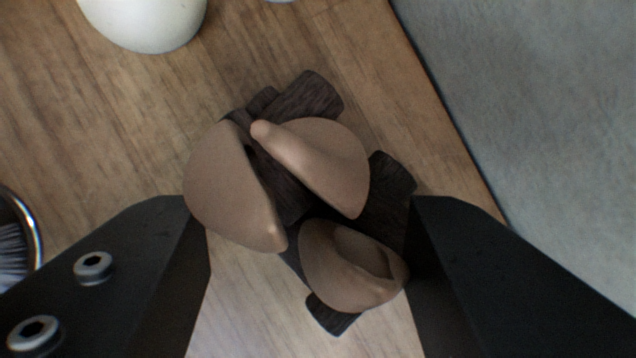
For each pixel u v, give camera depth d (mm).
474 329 62
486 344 60
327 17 150
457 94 145
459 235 84
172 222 86
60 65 144
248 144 101
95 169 145
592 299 69
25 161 144
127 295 67
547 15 90
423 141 152
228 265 148
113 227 85
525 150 124
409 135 152
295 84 127
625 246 105
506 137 130
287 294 149
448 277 72
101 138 145
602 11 78
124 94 146
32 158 144
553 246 137
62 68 144
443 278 75
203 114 147
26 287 69
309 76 126
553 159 113
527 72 105
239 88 148
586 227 115
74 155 145
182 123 147
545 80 101
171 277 77
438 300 78
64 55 145
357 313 113
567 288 71
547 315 65
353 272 60
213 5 148
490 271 74
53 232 144
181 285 83
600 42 81
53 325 58
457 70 137
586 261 124
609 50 80
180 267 82
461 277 72
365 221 129
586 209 111
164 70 147
